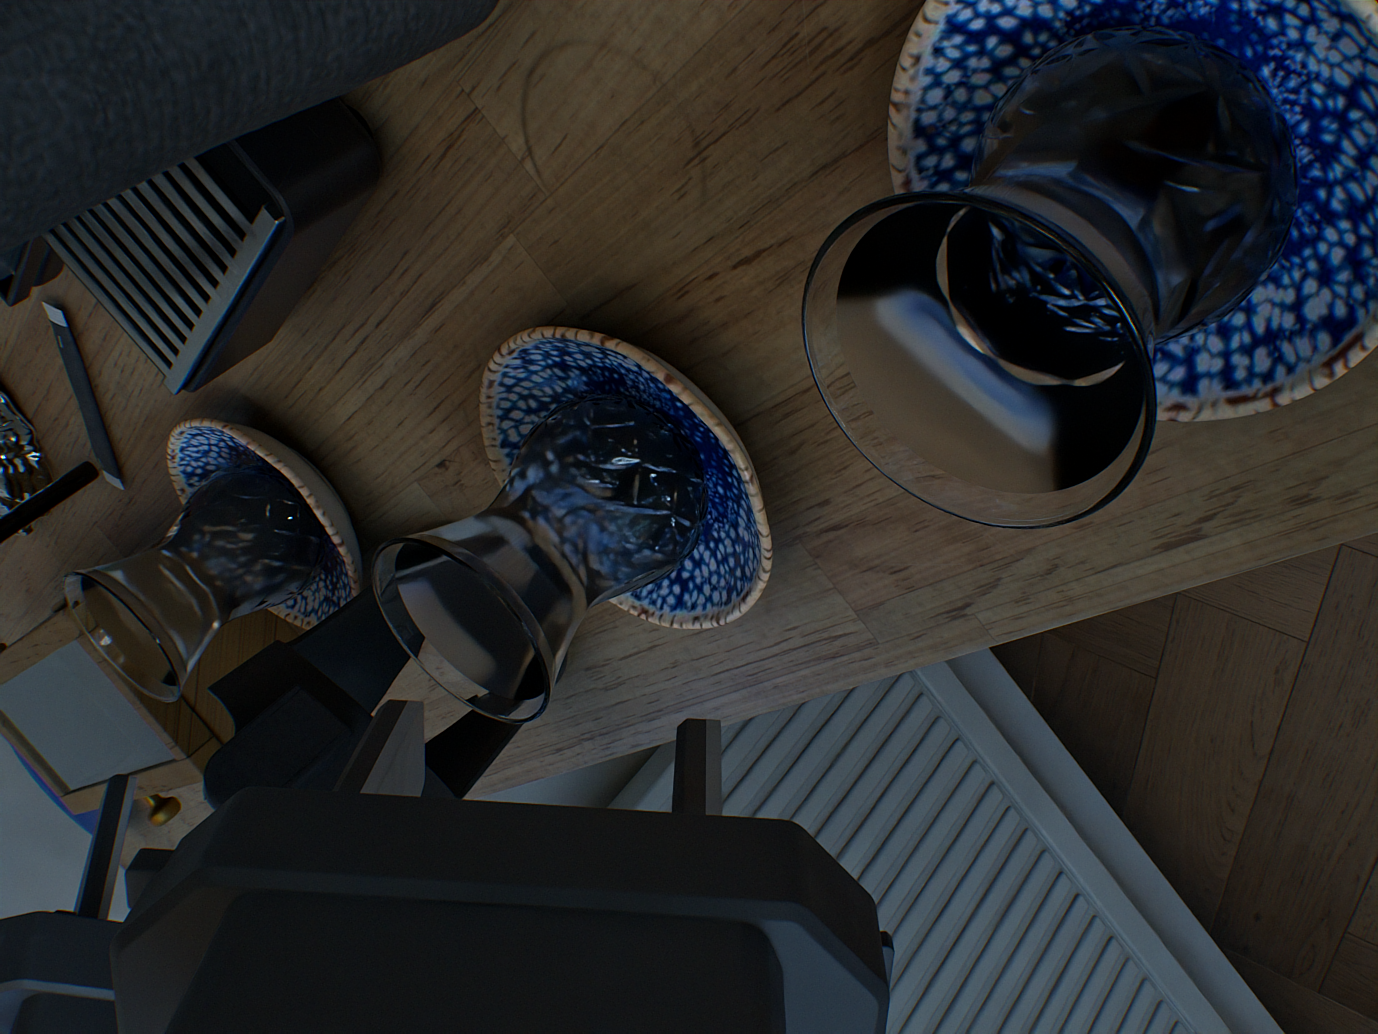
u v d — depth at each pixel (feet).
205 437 1.973
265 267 1.432
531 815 0.763
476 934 0.684
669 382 1.299
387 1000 0.639
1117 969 5.386
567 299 1.441
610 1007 0.643
